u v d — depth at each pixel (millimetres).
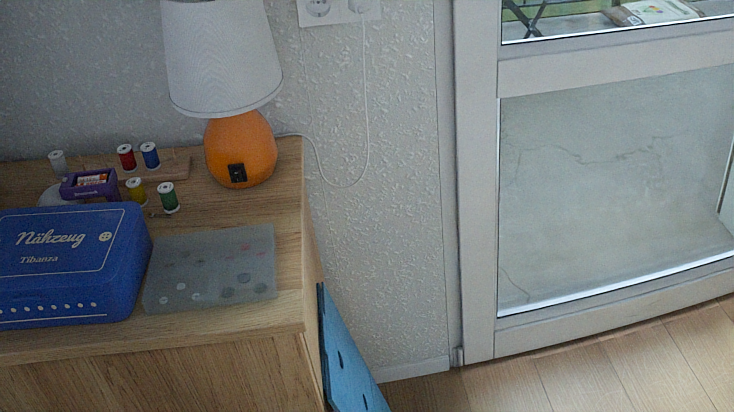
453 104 1139
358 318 1285
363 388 1020
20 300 590
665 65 1225
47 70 896
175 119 994
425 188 1195
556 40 1163
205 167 945
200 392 697
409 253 1250
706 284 1571
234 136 873
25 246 650
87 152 967
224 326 660
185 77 790
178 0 859
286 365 716
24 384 618
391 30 1049
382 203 1181
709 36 1231
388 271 1254
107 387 654
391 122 1117
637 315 1534
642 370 1426
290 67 1021
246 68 816
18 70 881
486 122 1151
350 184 1067
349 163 1125
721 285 1597
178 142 1011
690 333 1530
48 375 623
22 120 911
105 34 906
